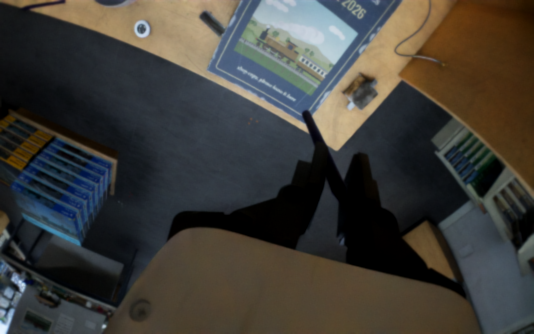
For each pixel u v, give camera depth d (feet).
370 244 0.223
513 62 0.471
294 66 1.133
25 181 3.073
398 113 3.889
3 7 2.129
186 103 4.023
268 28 0.998
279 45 1.057
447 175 4.903
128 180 5.498
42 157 3.572
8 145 3.161
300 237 6.956
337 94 1.327
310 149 4.650
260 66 1.144
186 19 1.046
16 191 2.891
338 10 0.900
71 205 3.435
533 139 0.394
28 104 3.812
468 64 0.699
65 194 3.478
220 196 5.760
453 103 0.765
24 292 5.877
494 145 0.547
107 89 3.762
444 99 0.818
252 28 1.001
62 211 3.262
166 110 4.123
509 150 0.483
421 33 0.970
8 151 3.121
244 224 0.248
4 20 2.322
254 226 0.253
